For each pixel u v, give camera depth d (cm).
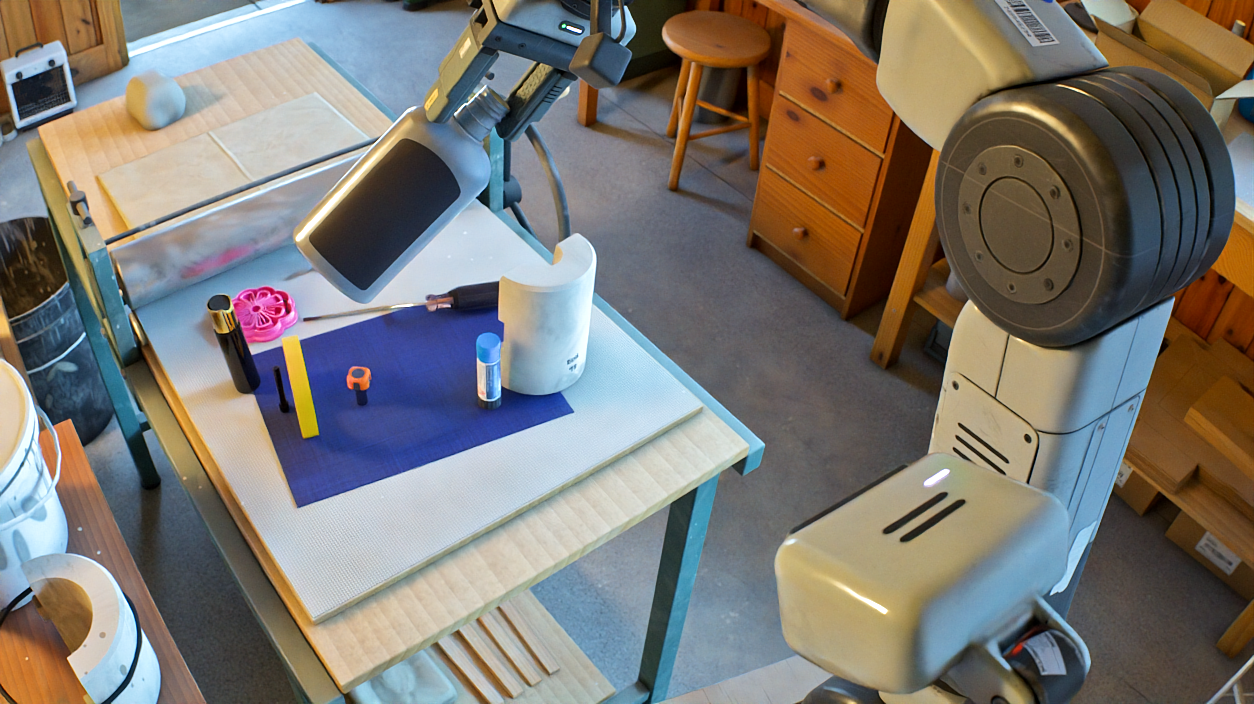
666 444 112.9
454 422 110.9
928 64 39.3
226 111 158.1
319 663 90.8
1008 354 39.7
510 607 169.0
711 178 307.3
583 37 63.1
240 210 121.6
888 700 53.6
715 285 269.7
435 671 156.2
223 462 103.8
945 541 31.2
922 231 223.3
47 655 86.8
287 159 148.2
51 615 82.9
